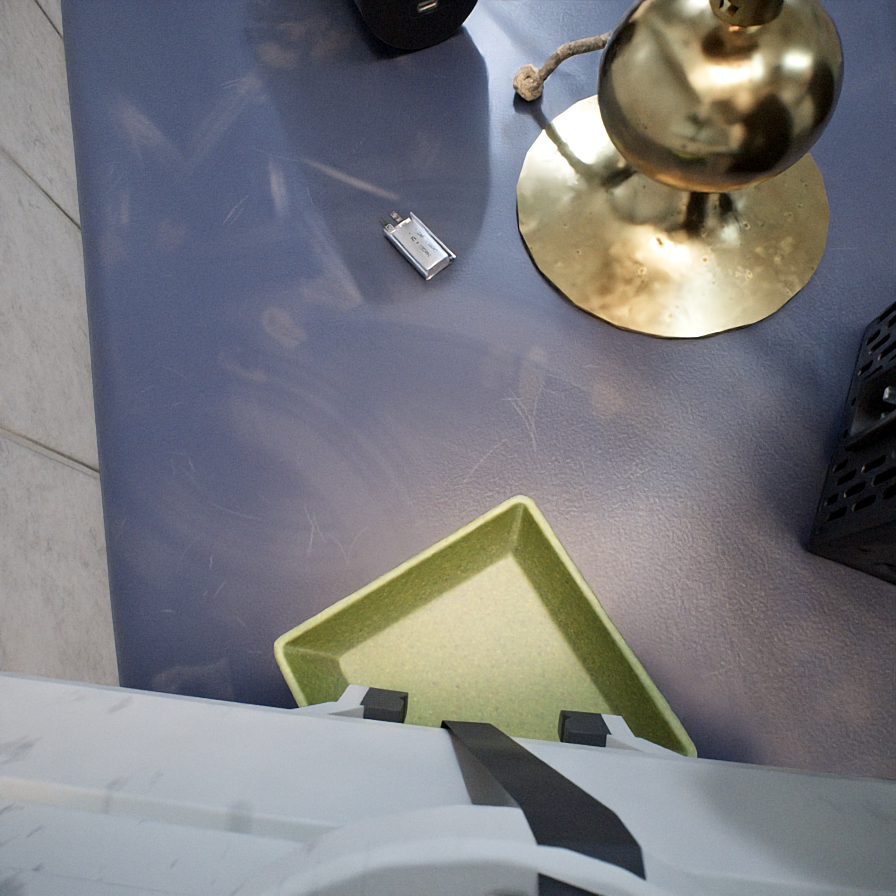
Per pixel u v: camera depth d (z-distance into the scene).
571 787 0.064
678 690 0.191
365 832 0.052
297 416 0.224
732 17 0.162
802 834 0.082
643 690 0.172
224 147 0.266
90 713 0.098
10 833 0.070
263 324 0.237
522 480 0.211
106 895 0.058
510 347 0.227
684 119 0.170
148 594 0.210
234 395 0.229
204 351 0.236
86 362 0.446
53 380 0.399
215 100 0.275
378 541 0.209
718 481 0.208
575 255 0.233
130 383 0.235
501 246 0.241
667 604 0.198
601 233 0.233
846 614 0.194
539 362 0.225
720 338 0.223
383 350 0.230
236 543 0.213
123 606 0.211
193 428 0.227
